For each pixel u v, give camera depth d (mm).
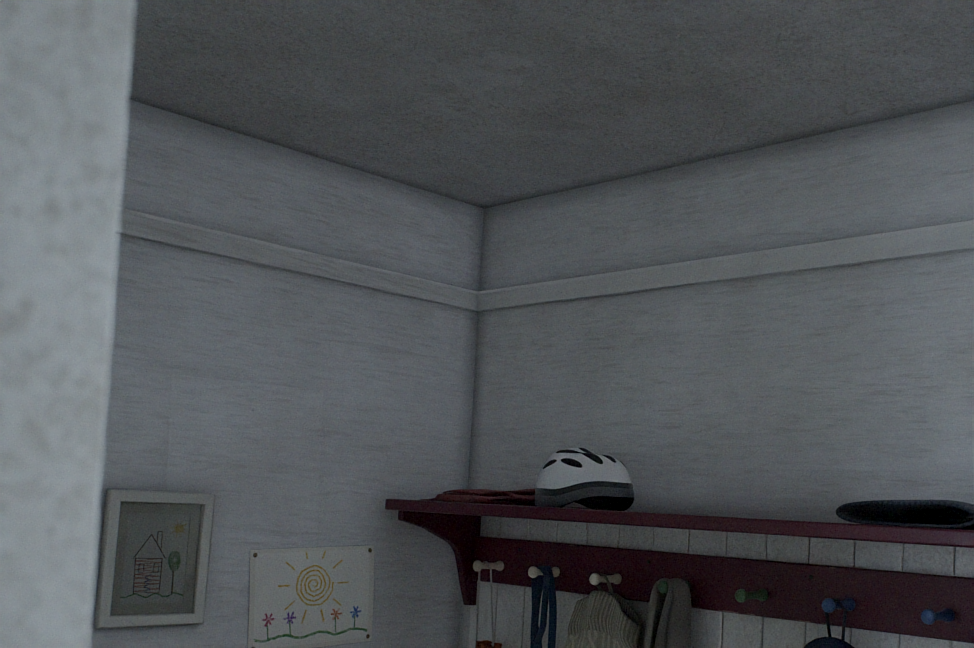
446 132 2141
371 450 2450
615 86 1863
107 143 392
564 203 2491
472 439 2652
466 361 2645
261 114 2095
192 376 2146
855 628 1890
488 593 2555
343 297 2393
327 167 2361
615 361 2352
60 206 382
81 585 387
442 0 1577
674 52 1713
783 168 2092
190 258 2141
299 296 2315
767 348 2089
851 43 1647
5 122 371
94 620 2014
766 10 1554
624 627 2167
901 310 1905
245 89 1968
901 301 1906
